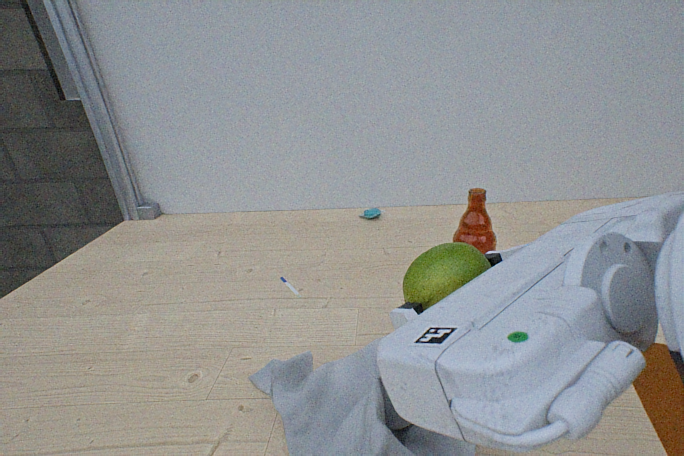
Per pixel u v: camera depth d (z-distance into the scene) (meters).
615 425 0.461
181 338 0.636
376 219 1.015
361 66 0.952
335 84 0.971
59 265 0.893
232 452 0.454
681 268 0.143
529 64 0.932
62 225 1.230
